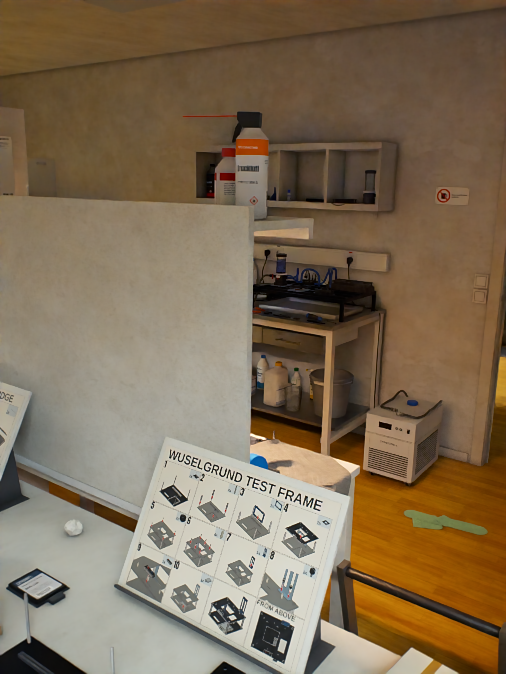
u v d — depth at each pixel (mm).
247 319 1254
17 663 1103
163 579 1264
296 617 1103
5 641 1169
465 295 3805
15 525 1560
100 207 1440
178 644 1169
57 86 5561
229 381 1311
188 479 1304
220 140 4646
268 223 1261
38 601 1265
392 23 3759
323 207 3993
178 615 1223
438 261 3863
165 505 1315
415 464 3601
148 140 5057
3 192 1841
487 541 3106
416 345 4048
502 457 4076
